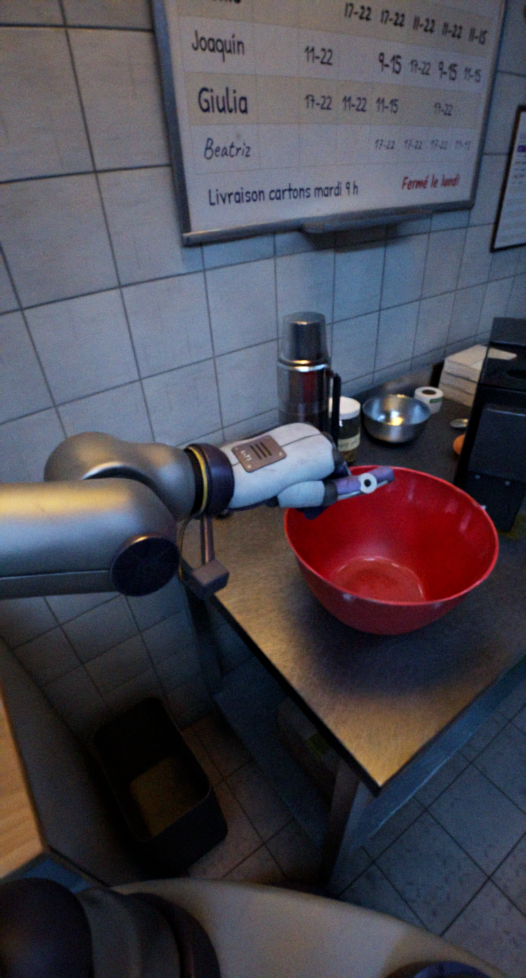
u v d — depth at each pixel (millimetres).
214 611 1208
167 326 737
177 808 1239
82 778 912
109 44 501
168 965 365
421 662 588
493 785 1226
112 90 528
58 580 234
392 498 713
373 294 970
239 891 467
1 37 444
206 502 350
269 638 637
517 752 1292
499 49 812
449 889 1045
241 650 1392
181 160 607
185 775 1312
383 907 1029
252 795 1260
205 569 316
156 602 1057
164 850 960
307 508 447
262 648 625
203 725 1438
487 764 1273
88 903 381
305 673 589
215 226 691
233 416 915
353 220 828
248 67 596
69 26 472
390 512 722
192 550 795
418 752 498
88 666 1029
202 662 1165
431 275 1048
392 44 694
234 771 1318
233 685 1295
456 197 959
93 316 660
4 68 459
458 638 613
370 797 972
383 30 673
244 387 894
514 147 982
